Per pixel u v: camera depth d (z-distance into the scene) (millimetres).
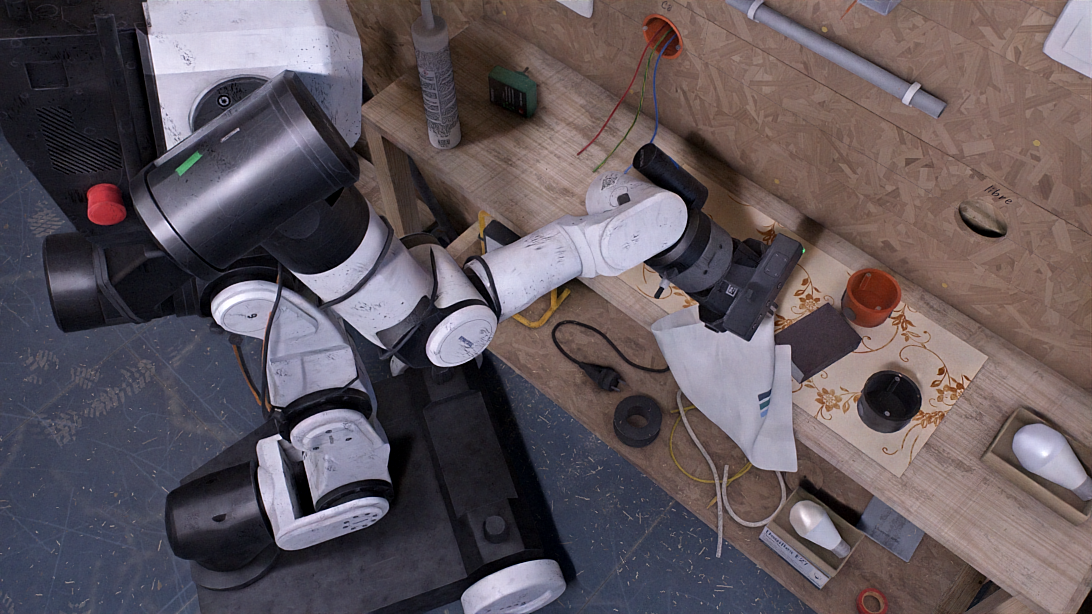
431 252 952
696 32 1297
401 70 1986
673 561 1926
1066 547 1126
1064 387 1237
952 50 1037
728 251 1089
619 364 1829
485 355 2185
